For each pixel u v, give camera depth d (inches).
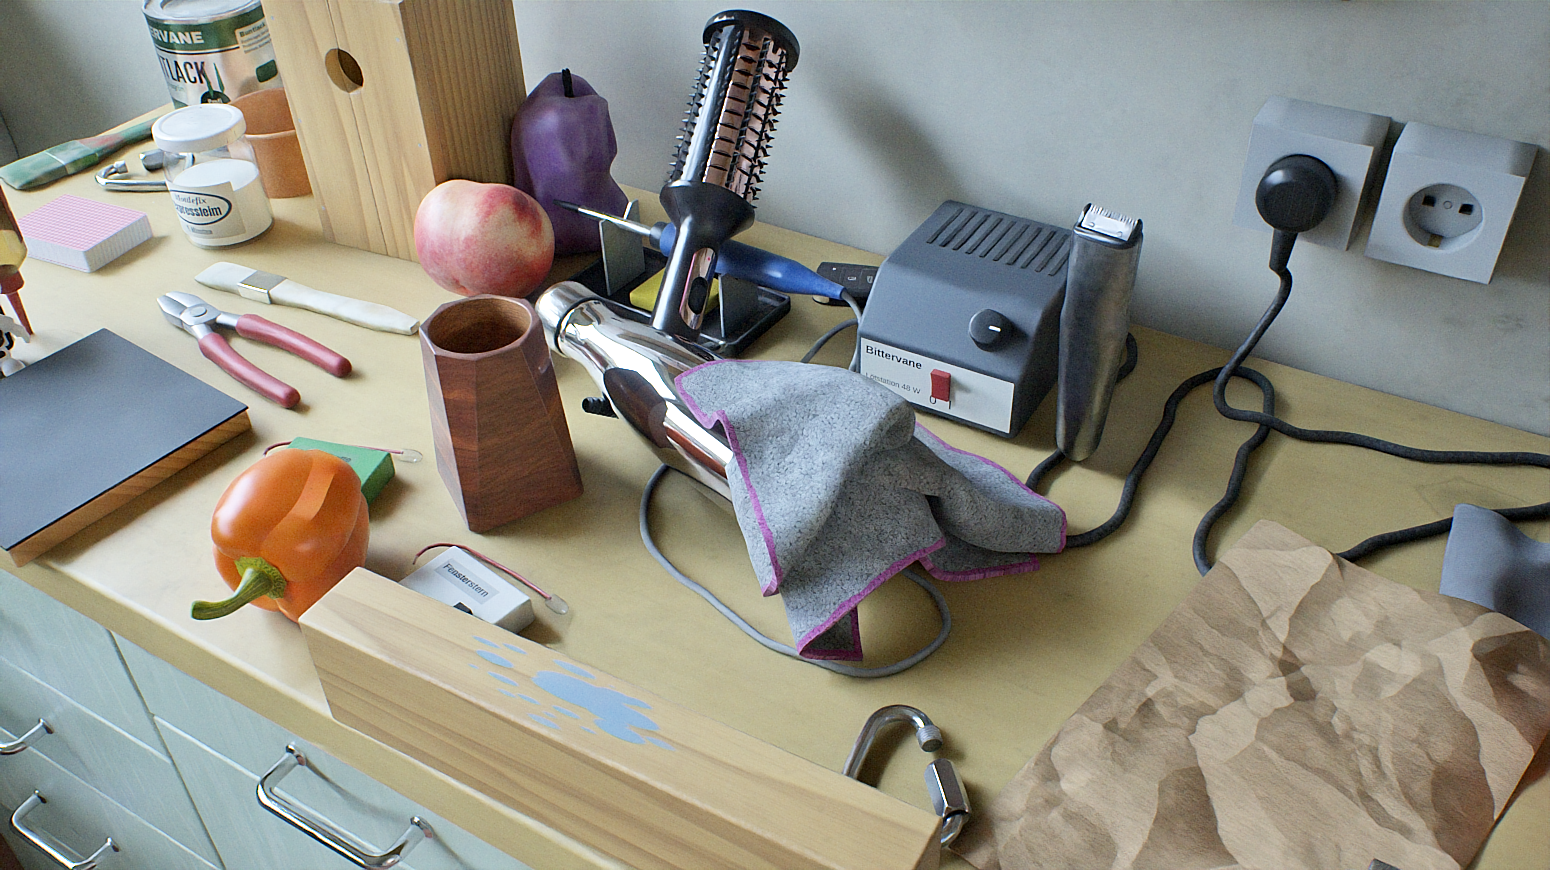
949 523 27.03
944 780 22.98
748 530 25.69
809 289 32.92
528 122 36.80
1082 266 27.16
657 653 26.25
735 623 26.71
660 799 20.56
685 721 21.37
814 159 37.98
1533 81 27.22
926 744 23.88
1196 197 32.49
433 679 22.23
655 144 40.87
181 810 36.70
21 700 39.20
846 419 25.57
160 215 41.34
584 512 29.67
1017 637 26.34
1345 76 29.11
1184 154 32.04
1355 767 23.56
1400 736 24.03
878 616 26.89
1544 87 27.18
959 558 27.92
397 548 28.89
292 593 26.22
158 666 31.17
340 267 38.52
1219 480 29.96
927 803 23.28
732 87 33.20
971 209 33.62
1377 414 31.73
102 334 34.76
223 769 32.81
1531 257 29.13
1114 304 27.23
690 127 33.36
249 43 42.90
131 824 40.35
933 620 26.76
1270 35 29.47
